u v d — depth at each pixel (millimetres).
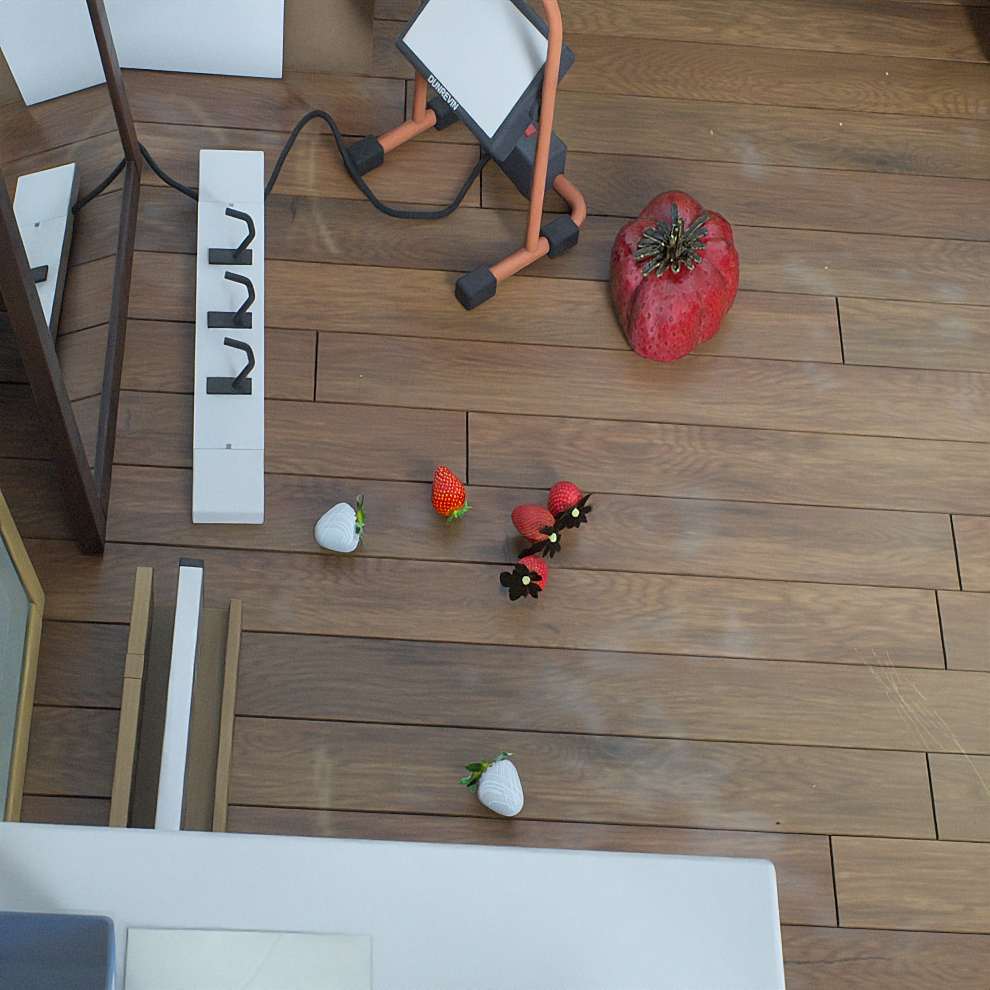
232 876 1335
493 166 2728
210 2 2713
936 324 2654
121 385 2507
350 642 2355
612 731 2325
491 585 2408
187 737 2194
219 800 2209
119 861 1334
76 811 2226
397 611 2381
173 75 2764
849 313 2652
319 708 2311
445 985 1310
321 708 2311
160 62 2758
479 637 2372
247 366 2473
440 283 2624
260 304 2557
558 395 2551
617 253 2601
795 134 2799
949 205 2757
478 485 2477
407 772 2280
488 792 2242
